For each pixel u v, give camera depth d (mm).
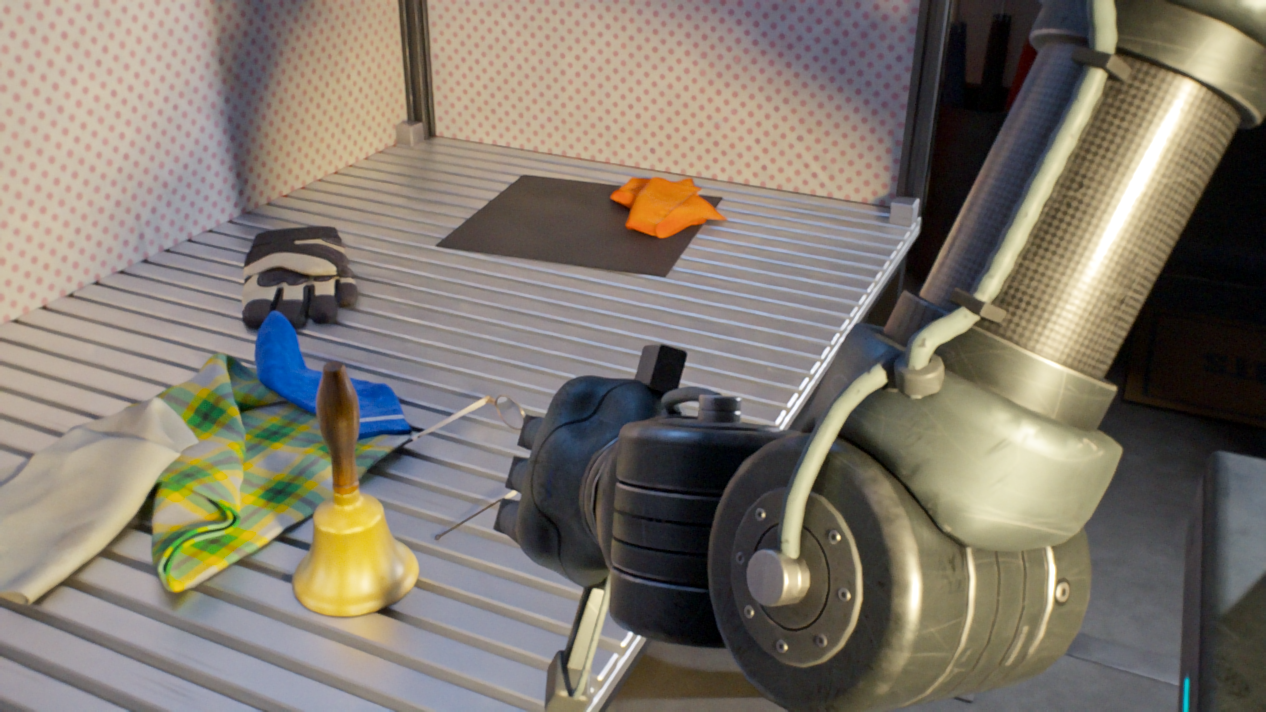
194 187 1298
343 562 740
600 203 1416
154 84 1217
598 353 1068
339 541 736
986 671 330
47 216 1130
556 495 524
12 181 1088
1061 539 323
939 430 305
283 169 1426
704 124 1481
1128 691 1741
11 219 1095
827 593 315
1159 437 2392
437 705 673
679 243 1303
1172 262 3208
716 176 1504
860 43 1354
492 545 809
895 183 1406
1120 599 1931
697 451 387
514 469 607
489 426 962
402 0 1559
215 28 1278
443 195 1441
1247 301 2996
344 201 1418
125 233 1223
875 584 304
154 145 1234
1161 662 1793
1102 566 2009
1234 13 281
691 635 386
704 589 386
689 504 387
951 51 2790
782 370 1051
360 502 747
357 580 743
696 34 1435
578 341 1094
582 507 502
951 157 2871
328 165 1503
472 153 1592
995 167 323
